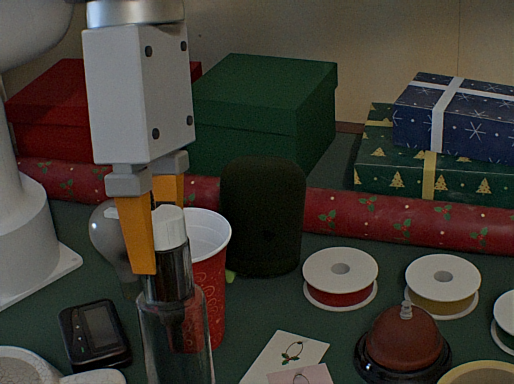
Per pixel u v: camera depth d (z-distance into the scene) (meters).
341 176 0.879
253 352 0.633
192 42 1.067
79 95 0.921
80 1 0.395
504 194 0.752
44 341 0.659
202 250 0.641
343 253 0.709
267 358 0.624
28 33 0.655
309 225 0.759
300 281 0.713
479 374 0.563
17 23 0.644
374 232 0.738
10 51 0.648
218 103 0.836
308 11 0.984
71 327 0.637
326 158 0.919
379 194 0.752
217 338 0.633
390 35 0.962
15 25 0.643
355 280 0.672
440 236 0.716
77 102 0.902
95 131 0.391
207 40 1.058
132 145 0.386
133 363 0.629
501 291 0.675
